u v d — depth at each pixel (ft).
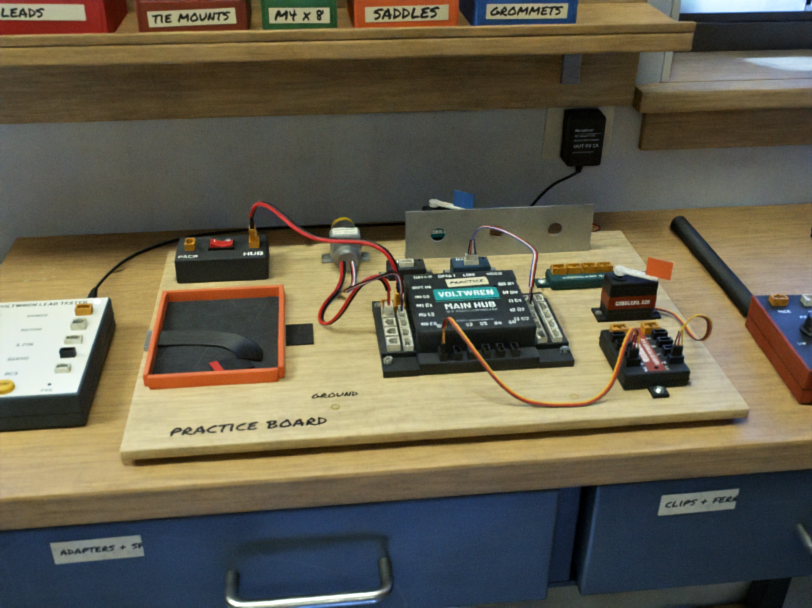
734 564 2.291
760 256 2.861
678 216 2.994
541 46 2.401
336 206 3.029
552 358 2.227
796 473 2.147
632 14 2.606
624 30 2.405
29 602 2.070
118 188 2.906
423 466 1.987
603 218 3.095
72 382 2.076
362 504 2.037
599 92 2.878
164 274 2.622
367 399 2.109
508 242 2.724
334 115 2.865
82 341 2.225
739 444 2.062
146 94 2.712
